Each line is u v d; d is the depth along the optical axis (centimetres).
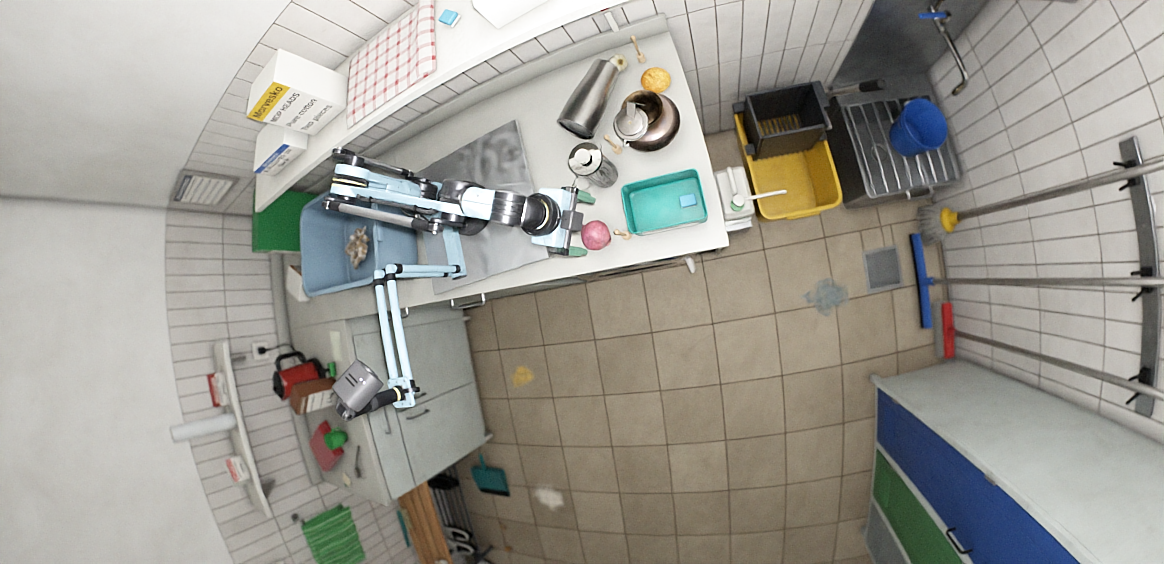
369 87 63.9
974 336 87.7
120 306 78.2
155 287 94.7
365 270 125.9
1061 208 42.4
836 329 138.6
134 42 32.3
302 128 68.9
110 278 74.9
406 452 147.9
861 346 133.2
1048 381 49.3
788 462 145.1
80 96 31.2
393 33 61.5
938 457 67.6
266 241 116.2
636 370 176.8
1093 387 29.5
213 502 94.9
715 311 161.7
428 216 88.9
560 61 90.9
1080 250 36.6
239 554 95.0
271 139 72.2
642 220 85.4
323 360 141.6
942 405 79.6
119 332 76.2
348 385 50.8
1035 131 46.5
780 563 141.5
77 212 60.5
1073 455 25.0
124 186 72.0
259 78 54.6
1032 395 53.2
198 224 116.8
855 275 135.0
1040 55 34.3
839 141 122.7
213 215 124.5
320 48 63.3
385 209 101.3
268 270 151.2
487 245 101.5
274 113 59.5
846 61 94.3
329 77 63.5
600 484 184.0
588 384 186.9
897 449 96.9
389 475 134.9
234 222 135.2
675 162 82.4
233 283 131.9
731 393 158.0
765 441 150.4
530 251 96.0
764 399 151.6
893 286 126.9
